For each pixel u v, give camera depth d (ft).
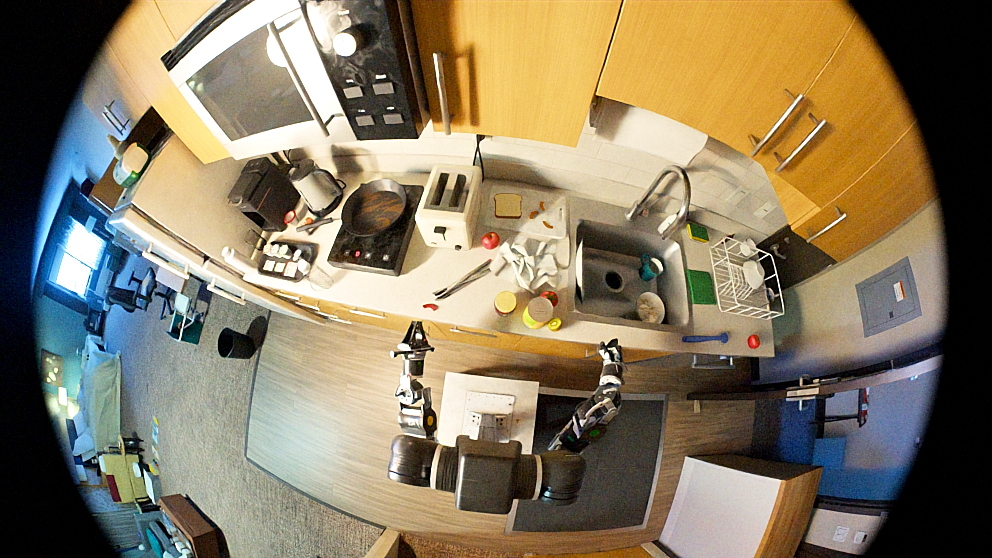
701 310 2.686
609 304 3.364
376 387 5.144
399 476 1.269
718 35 0.523
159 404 4.117
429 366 5.337
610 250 3.610
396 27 0.748
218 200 2.132
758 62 0.511
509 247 2.828
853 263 1.931
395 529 3.983
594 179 2.964
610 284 3.929
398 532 3.946
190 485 3.288
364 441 4.709
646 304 3.331
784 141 0.797
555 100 1.215
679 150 1.514
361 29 0.707
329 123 1.184
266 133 1.260
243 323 5.521
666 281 3.238
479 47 0.968
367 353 5.398
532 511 4.217
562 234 2.979
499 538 3.988
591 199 3.214
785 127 0.716
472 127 1.499
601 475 4.461
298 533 3.596
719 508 2.680
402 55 0.895
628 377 5.235
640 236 3.147
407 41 0.881
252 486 3.895
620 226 3.068
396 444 1.403
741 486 2.487
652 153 1.629
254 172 2.311
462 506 1.169
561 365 5.359
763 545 1.212
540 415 4.977
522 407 3.660
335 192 2.987
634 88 1.006
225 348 4.658
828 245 1.249
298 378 5.111
